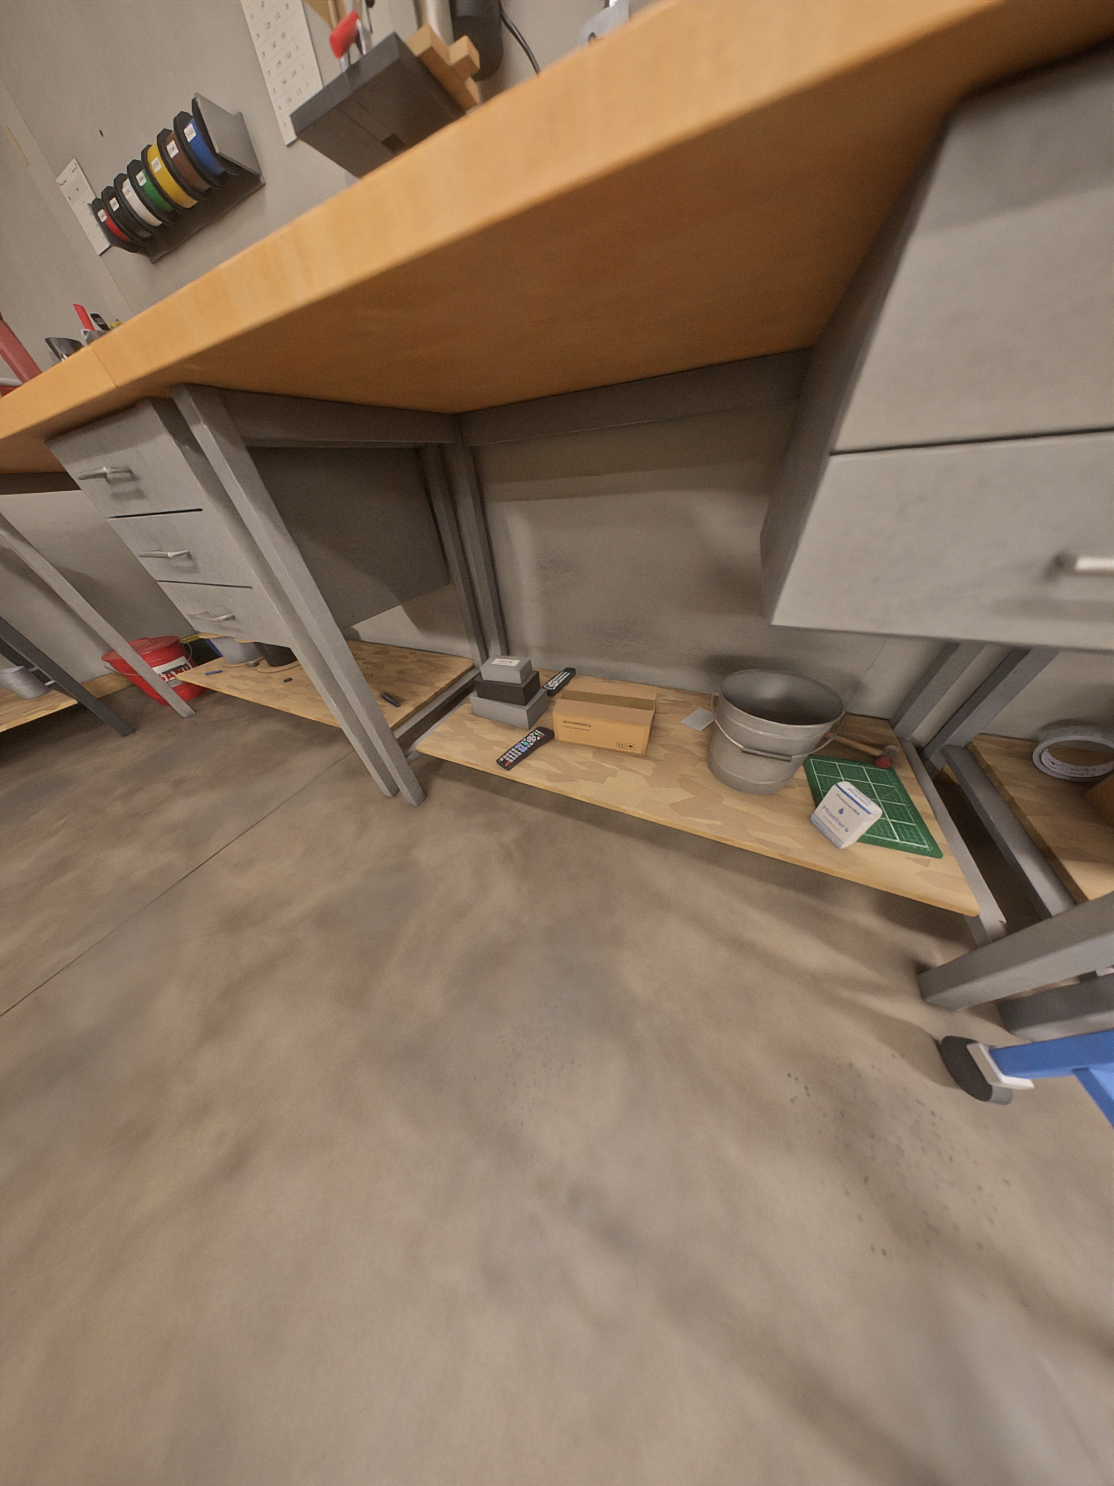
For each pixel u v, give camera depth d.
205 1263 0.414
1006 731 0.782
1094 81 0.138
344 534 0.758
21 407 0.513
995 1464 0.302
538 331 0.368
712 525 0.772
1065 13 0.126
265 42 0.602
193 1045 0.584
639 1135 0.468
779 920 0.668
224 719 1.452
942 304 0.182
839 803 0.565
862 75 0.141
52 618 1.552
